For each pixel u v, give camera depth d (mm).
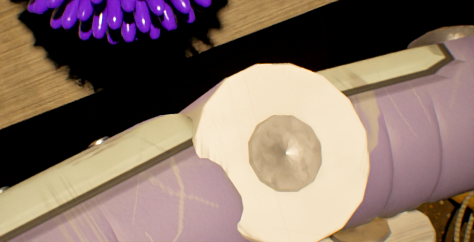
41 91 405
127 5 298
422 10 972
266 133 108
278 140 109
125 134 108
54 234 101
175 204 104
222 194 106
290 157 109
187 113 114
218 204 105
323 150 110
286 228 108
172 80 819
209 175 106
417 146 114
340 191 110
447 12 988
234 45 816
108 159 105
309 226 108
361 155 111
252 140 108
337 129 111
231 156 107
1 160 800
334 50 960
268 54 838
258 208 107
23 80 398
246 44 820
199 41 421
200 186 105
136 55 412
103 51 404
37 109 410
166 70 805
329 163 110
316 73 116
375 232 128
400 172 115
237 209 106
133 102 810
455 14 995
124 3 298
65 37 392
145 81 803
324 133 111
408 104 115
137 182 104
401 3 955
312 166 109
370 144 113
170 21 312
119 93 798
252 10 421
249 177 108
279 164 108
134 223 103
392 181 115
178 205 104
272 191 108
